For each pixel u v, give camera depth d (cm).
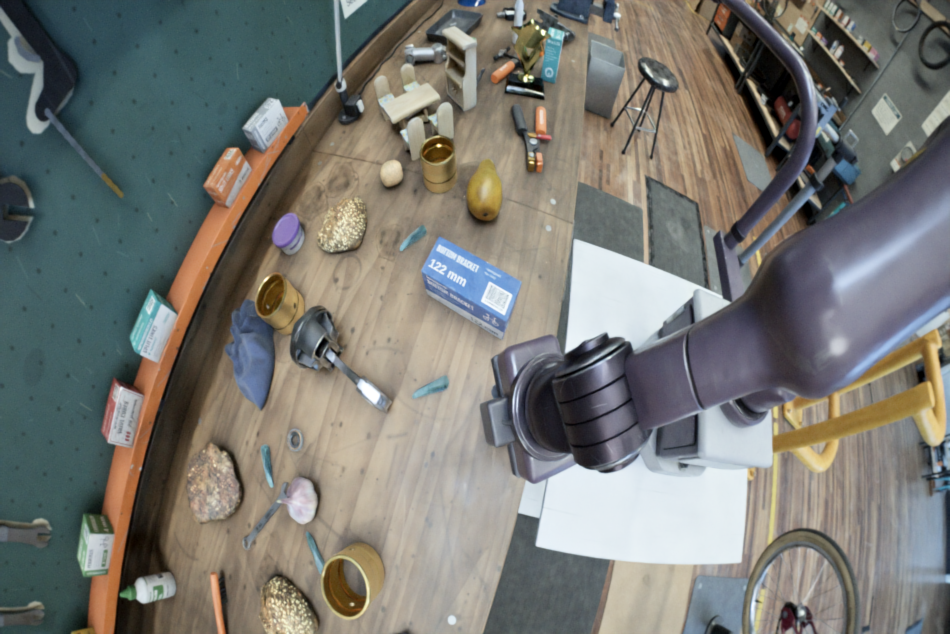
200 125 33.9
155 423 34.2
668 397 9.8
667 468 37.2
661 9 333.9
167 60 23.8
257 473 38.5
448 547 35.1
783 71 183.4
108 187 20.5
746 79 220.9
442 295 45.3
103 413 23.1
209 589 30.2
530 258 50.4
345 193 58.3
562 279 48.7
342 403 42.8
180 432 40.0
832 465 88.5
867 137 78.8
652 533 37.4
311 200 58.4
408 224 54.2
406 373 44.2
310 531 35.7
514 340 45.3
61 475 14.1
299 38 48.1
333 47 59.0
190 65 28.0
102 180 19.3
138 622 23.2
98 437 21.9
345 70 66.7
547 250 50.9
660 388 10.2
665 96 218.9
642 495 40.0
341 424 41.6
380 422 41.6
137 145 23.6
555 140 61.5
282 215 57.6
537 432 17.7
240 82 38.8
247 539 34.0
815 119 16.2
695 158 186.4
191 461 33.6
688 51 271.9
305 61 52.4
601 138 190.6
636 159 183.0
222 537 34.1
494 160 59.4
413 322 47.1
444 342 45.7
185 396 41.0
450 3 96.9
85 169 16.2
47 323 13.3
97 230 20.1
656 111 207.7
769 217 165.2
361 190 58.2
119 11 13.4
